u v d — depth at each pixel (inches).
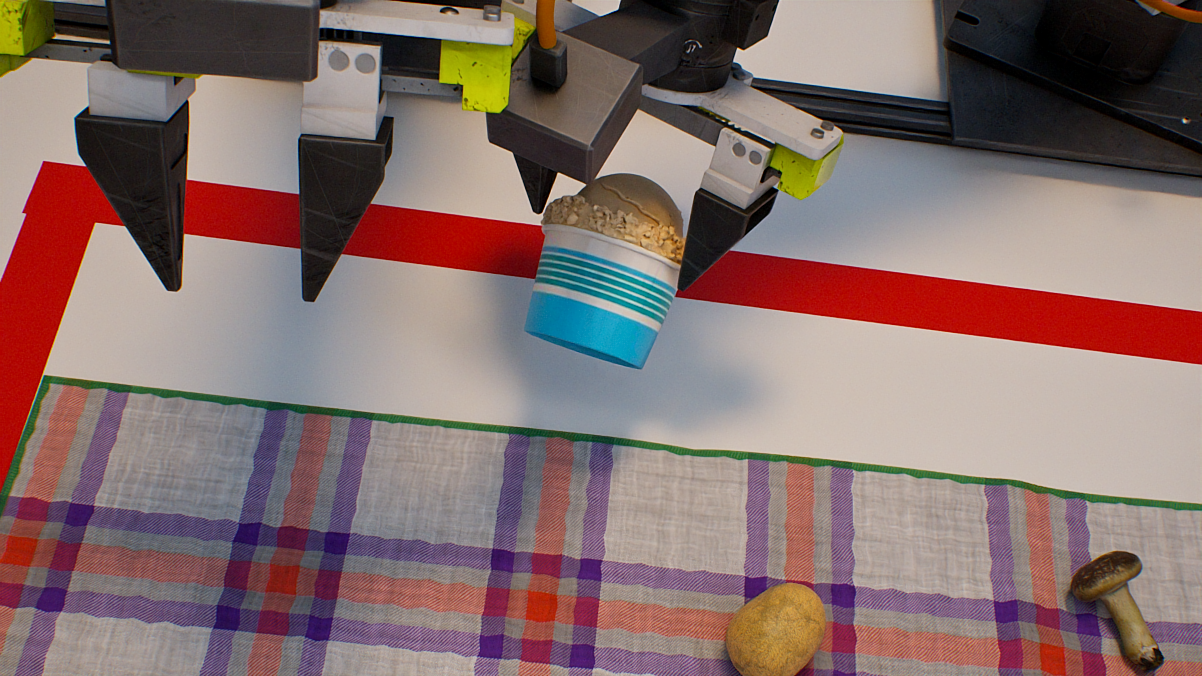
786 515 27.14
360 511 26.23
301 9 10.67
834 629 25.90
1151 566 27.37
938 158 32.83
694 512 26.94
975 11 33.75
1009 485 27.93
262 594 25.13
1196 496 28.41
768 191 23.11
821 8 35.25
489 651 24.99
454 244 29.94
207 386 27.40
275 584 25.25
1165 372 30.07
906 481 27.85
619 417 28.00
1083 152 32.01
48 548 25.16
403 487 26.60
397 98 32.07
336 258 16.79
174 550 25.38
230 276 28.88
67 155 30.17
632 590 25.91
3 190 29.48
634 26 20.08
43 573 24.91
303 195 16.18
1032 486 28.03
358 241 29.71
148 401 27.04
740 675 25.24
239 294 28.66
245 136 30.98
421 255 29.68
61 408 26.76
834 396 28.83
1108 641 26.37
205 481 26.24
